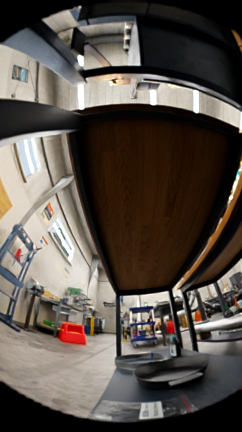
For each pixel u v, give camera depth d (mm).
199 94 2309
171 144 335
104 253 604
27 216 2072
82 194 367
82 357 601
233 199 437
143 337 1480
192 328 677
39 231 2481
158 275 892
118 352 556
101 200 453
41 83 1427
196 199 465
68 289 3340
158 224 540
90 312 4825
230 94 155
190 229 574
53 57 51
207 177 403
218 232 561
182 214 511
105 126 299
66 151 3530
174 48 102
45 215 2790
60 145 3338
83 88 2062
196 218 530
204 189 436
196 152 347
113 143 332
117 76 178
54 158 3151
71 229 4431
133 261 725
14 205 1687
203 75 155
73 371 261
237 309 465
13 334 443
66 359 442
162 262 757
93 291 6053
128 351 1018
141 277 893
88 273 5757
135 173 395
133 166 380
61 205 3603
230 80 132
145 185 423
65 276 3412
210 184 421
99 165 373
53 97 2230
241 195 396
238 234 576
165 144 336
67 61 76
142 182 416
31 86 1174
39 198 2546
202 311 1646
